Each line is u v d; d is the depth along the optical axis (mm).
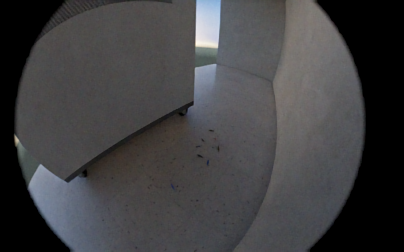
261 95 1074
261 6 681
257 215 241
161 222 254
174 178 409
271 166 418
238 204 305
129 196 319
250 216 250
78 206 164
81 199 208
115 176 377
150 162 462
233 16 1271
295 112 391
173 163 466
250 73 1990
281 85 877
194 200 336
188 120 696
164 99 468
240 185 371
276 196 227
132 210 272
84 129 235
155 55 310
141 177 398
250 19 1103
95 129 275
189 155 501
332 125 79
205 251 152
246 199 316
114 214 231
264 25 1009
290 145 337
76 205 160
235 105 853
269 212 192
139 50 257
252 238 138
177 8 215
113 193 309
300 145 248
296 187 154
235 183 382
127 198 309
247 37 1471
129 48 229
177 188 375
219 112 768
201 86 1135
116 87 275
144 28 213
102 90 240
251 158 472
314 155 138
